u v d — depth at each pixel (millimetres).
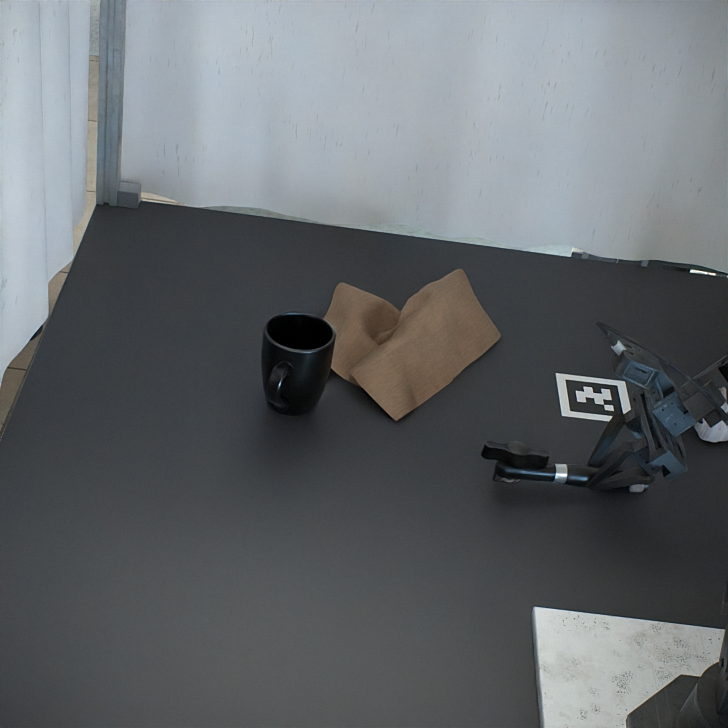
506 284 1990
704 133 1984
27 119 1563
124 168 2042
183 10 1899
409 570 1489
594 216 2060
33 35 1535
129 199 2019
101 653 1341
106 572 1429
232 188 2053
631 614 1478
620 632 1434
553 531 1570
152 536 1481
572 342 1890
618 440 1724
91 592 1404
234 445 1620
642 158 1997
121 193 2014
